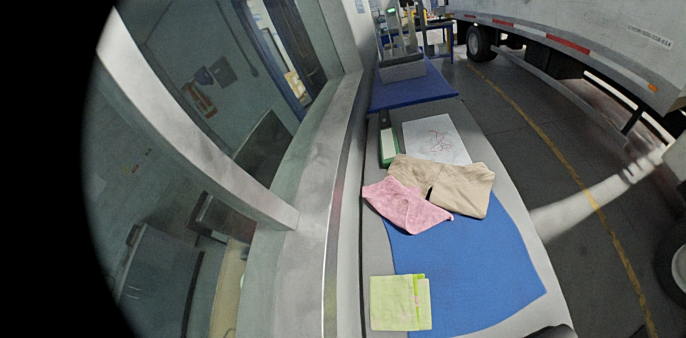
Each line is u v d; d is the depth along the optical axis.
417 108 0.622
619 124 1.476
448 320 0.203
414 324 0.201
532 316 0.175
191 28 0.786
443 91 0.684
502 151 1.568
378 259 0.295
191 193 1.347
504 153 1.547
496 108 2.049
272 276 0.192
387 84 0.823
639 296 0.387
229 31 1.060
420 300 0.232
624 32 0.485
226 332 0.236
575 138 1.492
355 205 0.397
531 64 1.748
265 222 0.217
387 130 0.516
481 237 0.293
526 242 0.265
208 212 0.219
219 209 0.250
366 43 0.978
